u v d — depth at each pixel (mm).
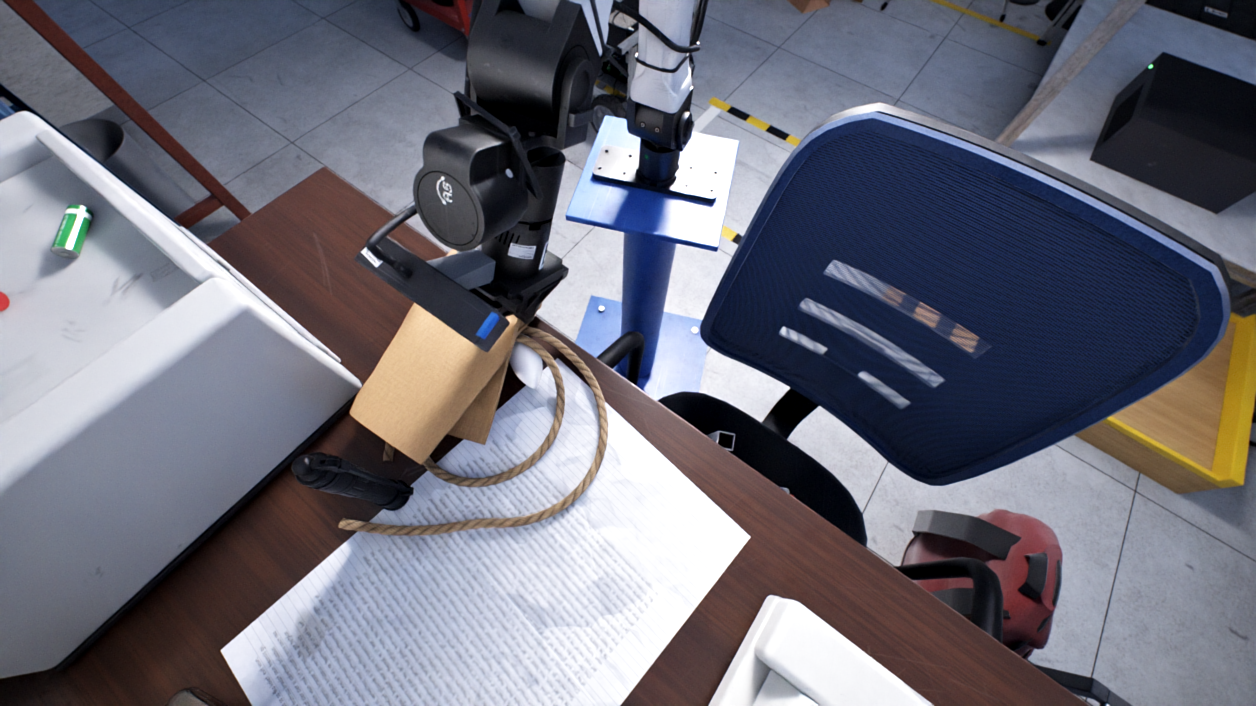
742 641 421
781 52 2068
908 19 2215
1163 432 1214
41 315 352
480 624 421
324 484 342
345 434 494
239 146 1714
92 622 389
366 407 445
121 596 398
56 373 331
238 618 417
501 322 330
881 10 2239
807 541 460
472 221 288
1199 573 1157
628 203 680
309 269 586
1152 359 416
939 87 1990
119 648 405
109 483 334
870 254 527
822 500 783
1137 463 1249
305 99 1838
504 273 391
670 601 433
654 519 465
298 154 1704
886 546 1164
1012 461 547
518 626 421
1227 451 1165
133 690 392
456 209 288
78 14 2041
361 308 563
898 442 728
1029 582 756
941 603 439
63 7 2061
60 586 348
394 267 312
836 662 352
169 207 1479
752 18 2180
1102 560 1164
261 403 403
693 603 433
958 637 427
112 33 1989
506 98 305
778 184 510
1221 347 1335
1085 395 464
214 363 347
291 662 404
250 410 398
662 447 498
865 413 744
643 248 795
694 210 678
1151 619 1108
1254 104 1374
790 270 610
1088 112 1579
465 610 425
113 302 358
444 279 328
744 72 1997
